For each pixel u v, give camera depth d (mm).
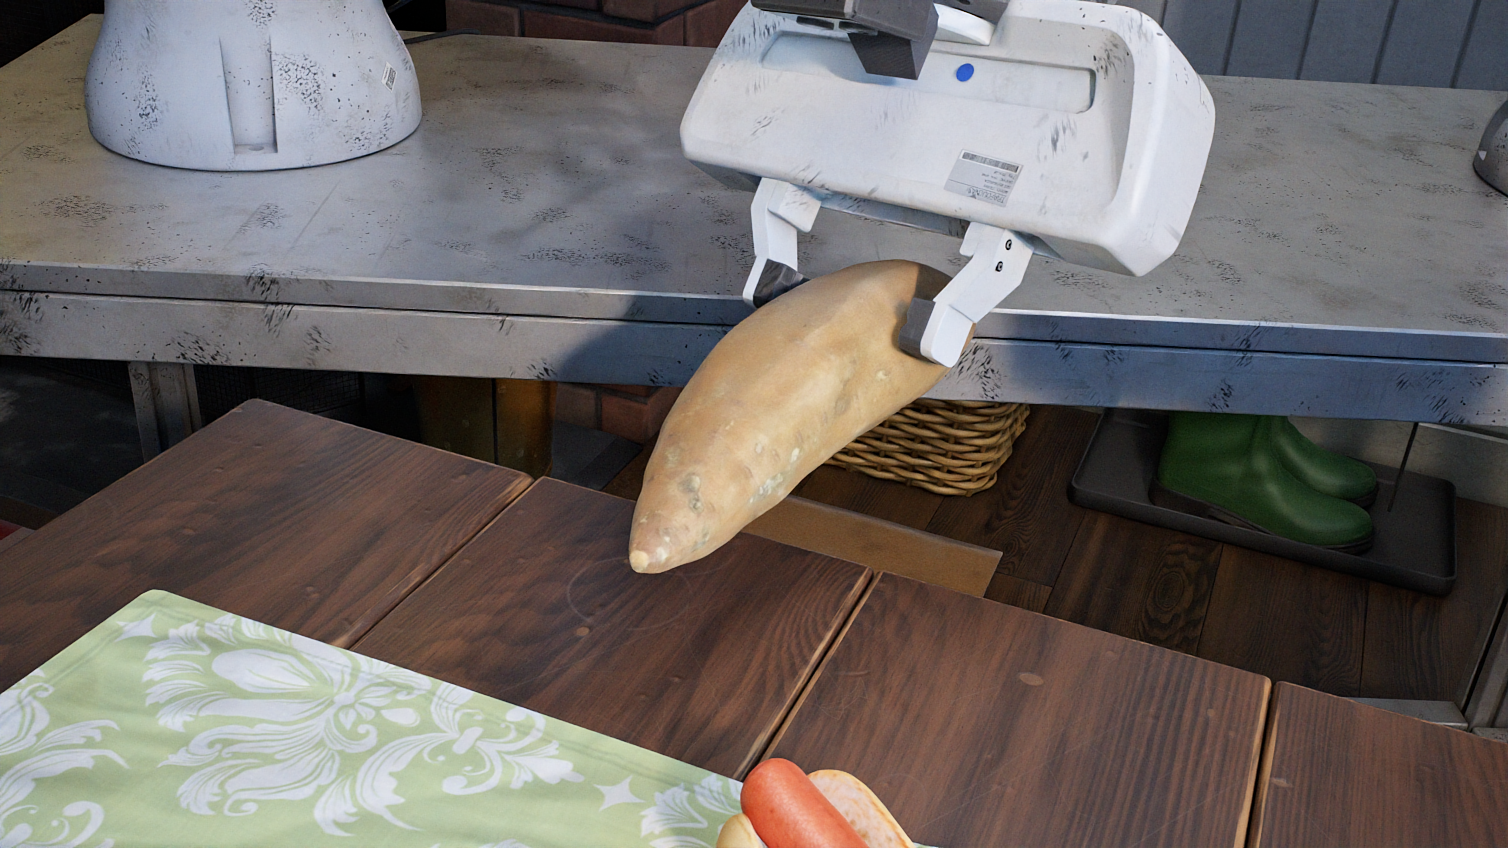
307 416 602
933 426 1968
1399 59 1899
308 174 844
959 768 438
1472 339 741
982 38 488
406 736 435
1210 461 1946
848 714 457
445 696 452
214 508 538
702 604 503
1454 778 447
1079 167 455
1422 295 779
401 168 862
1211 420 1918
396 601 498
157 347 741
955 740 449
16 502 1877
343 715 442
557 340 740
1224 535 1947
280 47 831
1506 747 461
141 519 529
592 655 475
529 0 1850
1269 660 1734
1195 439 1941
